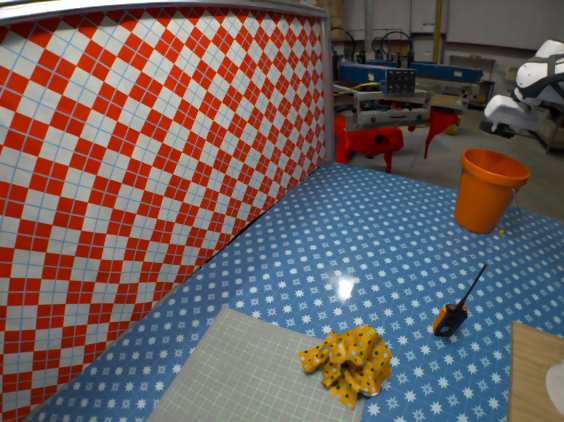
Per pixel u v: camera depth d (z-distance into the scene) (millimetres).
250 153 905
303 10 808
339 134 1740
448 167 2915
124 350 587
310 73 1059
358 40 6829
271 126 957
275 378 513
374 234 886
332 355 482
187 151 671
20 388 390
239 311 685
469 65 5440
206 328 644
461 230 832
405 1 5454
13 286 368
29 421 395
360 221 958
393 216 958
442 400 405
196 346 597
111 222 546
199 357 570
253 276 792
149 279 687
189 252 793
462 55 5411
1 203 330
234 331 629
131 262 620
